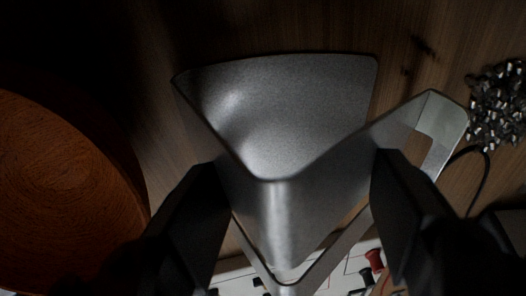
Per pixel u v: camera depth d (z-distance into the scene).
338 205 0.063
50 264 0.082
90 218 0.090
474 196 0.190
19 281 0.066
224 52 0.059
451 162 0.140
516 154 0.137
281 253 0.059
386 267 0.314
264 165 0.119
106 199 0.087
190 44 0.051
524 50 0.055
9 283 0.060
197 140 0.065
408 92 0.091
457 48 0.064
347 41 0.064
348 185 0.060
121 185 0.081
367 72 0.078
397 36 0.062
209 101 0.076
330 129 0.106
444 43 0.063
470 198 0.193
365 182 0.070
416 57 0.071
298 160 0.121
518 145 0.127
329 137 0.111
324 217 0.060
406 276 0.052
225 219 0.072
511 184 0.177
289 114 0.093
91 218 0.090
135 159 0.057
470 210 0.207
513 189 0.186
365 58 0.071
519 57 0.060
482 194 0.189
